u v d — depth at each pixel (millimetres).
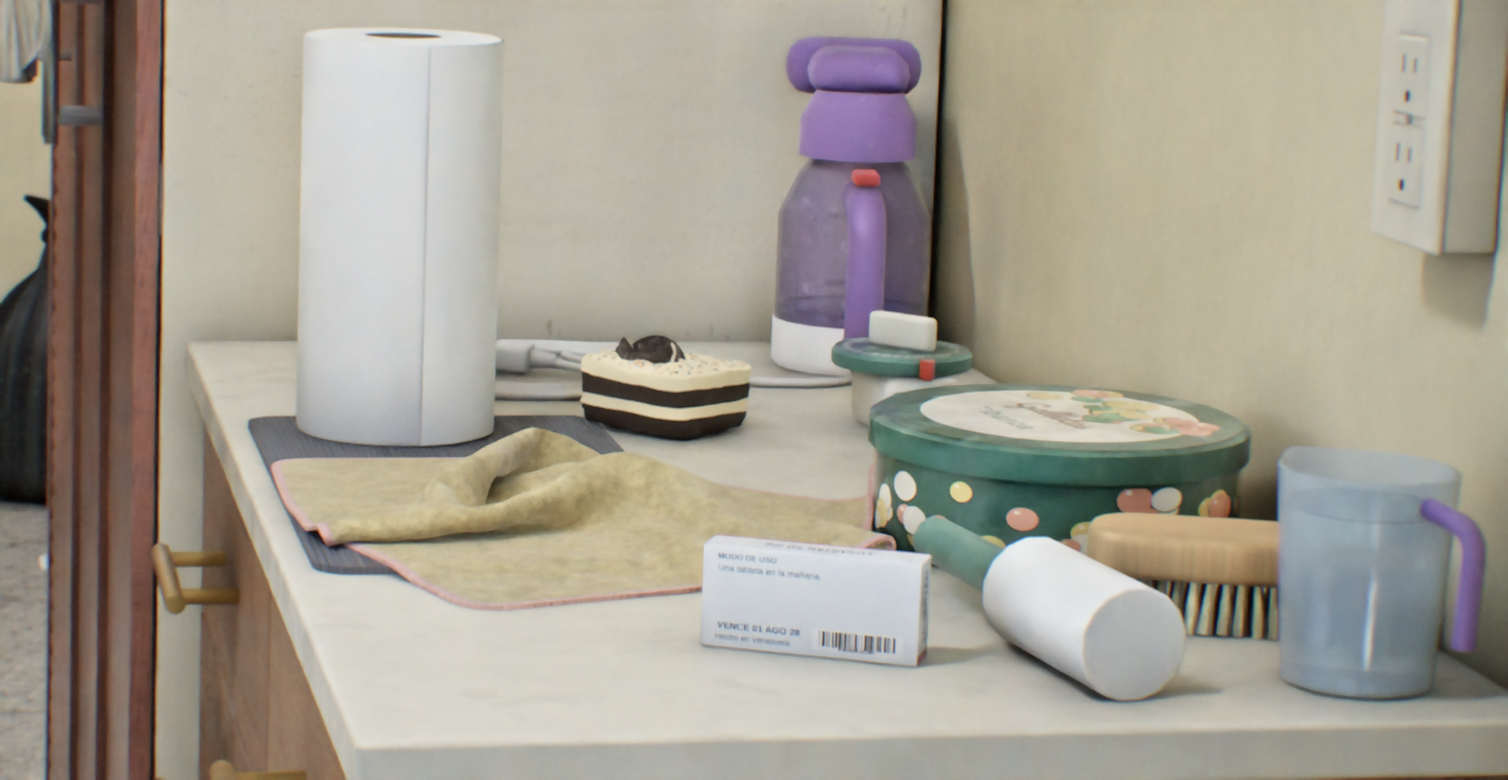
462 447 1982
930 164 2426
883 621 1545
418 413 1972
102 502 2819
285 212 2345
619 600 1650
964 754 1447
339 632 1572
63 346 3692
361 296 1962
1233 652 1591
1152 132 2014
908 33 2409
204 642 2319
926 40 2412
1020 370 2255
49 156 6042
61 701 3692
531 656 1541
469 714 1445
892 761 1442
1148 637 1499
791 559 1553
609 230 2389
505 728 1426
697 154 2393
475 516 1727
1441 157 1558
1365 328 1714
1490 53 1555
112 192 2774
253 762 1967
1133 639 1497
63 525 3680
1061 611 1511
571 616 1616
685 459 1990
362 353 1966
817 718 1456
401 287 1959
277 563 1714
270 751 1870
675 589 1666
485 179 1978
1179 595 1627
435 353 1969
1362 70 1719
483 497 1789
